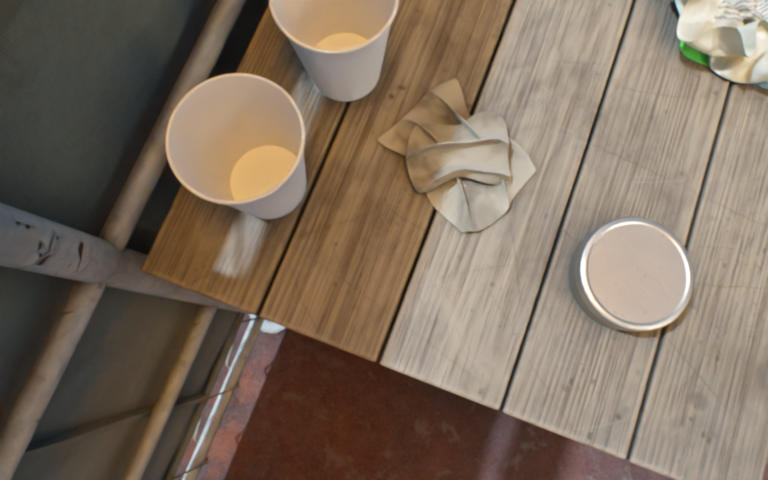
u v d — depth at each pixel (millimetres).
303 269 474
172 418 906
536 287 475
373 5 460
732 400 460
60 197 452
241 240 477
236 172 481
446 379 458
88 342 566
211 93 395
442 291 473
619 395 459
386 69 513
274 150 486
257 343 1217
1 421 477
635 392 460
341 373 1209
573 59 519
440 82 512
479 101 509
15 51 347
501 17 527
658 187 496
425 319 467
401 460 1176
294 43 407
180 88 513
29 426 456
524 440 1190
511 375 470
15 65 351
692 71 520
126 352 664
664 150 503
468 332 466
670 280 445
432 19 524
